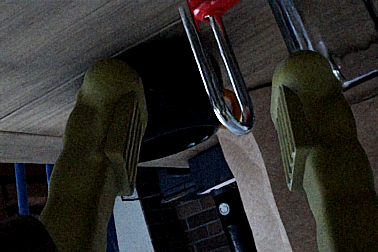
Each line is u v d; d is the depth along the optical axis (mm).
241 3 350
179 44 382
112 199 155
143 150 429
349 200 135
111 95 164
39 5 274
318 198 143
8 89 361
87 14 299
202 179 813
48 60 338
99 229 139
